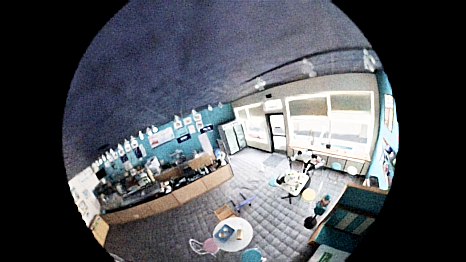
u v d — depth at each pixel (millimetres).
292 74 1518
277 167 3586
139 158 3720
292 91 2641
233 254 1008
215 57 606
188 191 3033
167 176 4121
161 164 4442
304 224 1118
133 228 1189
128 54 154
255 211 2105
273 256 725
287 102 3112
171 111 2144
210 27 266
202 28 258
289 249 732
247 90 2871
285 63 907
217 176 3585
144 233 1217
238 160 5180
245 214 2102
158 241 1129
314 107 2231
